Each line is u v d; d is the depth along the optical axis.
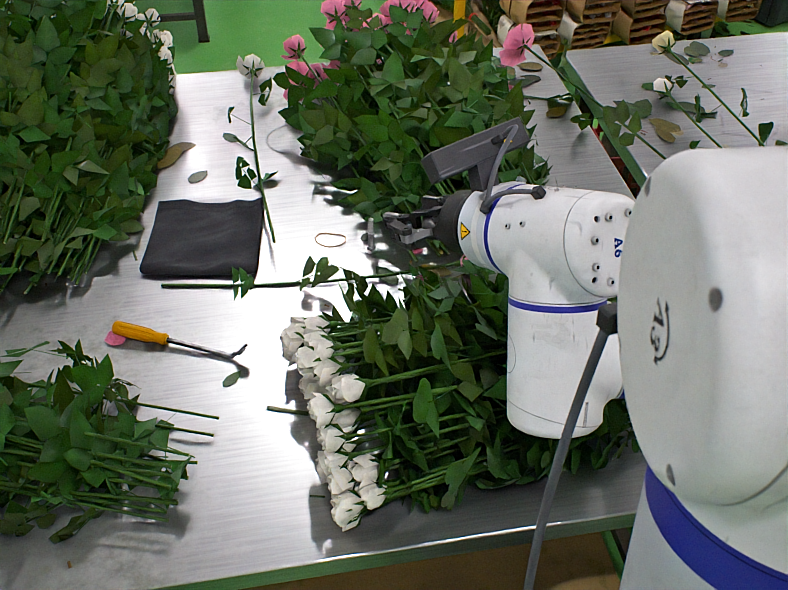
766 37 1.912
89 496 1.016
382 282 1.329
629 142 1.533
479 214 0.909
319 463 1.026
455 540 1.008
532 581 0.509
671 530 0.368
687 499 0.318
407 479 1.012
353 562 1.000
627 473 1.074
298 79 1.549
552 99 1.696
